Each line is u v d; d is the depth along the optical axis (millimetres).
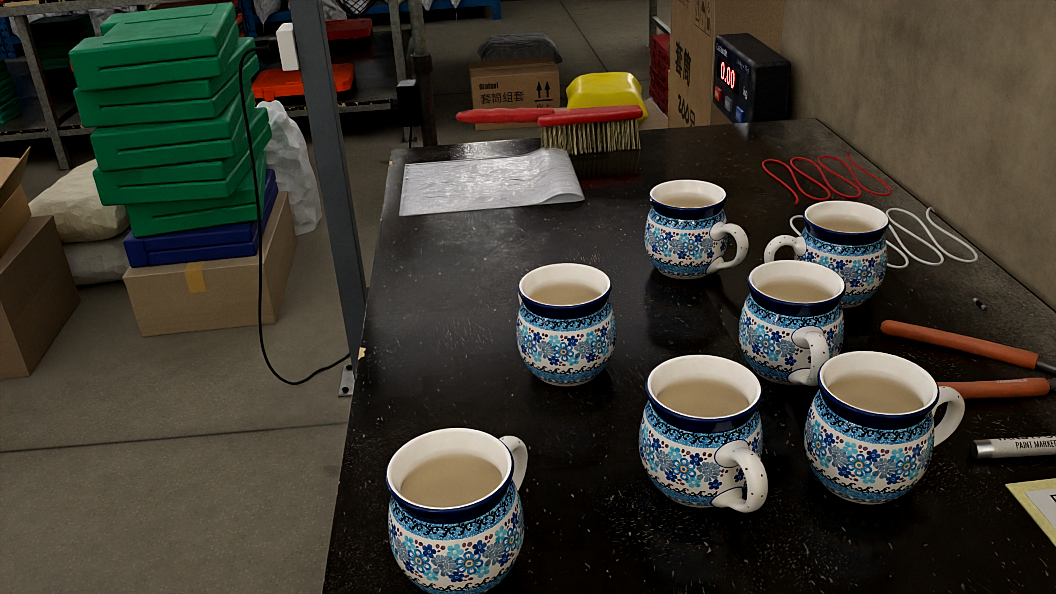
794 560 591
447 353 846
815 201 1123
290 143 2960
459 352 847
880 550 594
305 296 2673
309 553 1719
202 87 2210
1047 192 869
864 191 1144
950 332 806
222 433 2080
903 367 638
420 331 885
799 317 728
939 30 1043
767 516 629
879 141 1229
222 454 2009
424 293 957
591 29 5803
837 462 613
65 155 3823
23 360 2320
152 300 2451
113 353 2433
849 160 1241
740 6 1872
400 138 3973
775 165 1242
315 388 2230
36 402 2235
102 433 2103
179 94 2216
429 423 749
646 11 6248
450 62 5195
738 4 1869
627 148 1335
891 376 645
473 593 562
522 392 782
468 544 538
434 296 949
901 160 1169
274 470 1950
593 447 709
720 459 599
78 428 2125
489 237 1076
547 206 1152
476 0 6182
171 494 1894
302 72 1828
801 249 871
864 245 840
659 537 617
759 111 1515
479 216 1134
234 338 2472
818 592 565
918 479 615
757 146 1315
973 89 983
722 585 575
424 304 935
